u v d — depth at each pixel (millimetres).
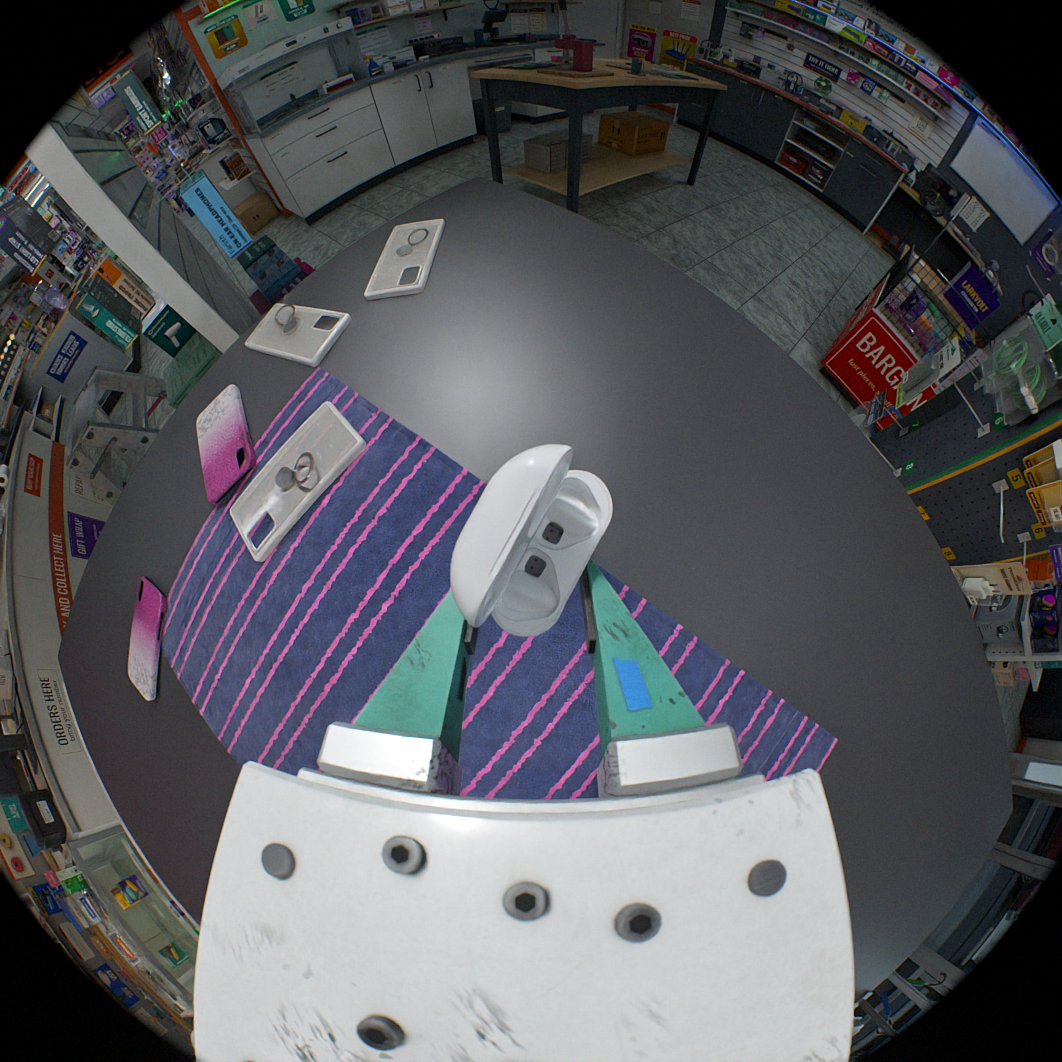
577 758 258
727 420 317
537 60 1298
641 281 359
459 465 314
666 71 802
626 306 350
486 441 322
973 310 616
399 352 350
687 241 1526
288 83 804
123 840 356
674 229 1553
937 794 194
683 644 274
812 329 1380
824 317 1400
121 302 319
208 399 362
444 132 1677
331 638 287
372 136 1402
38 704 316
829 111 903
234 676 282
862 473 299
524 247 379
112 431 692
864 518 288
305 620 292
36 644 413
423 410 332
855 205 1478
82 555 832
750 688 261
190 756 264
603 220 1576
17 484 490
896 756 226
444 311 359
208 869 224
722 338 338
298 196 1472
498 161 1384
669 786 54
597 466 312
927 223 1068
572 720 266
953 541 372
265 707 275
